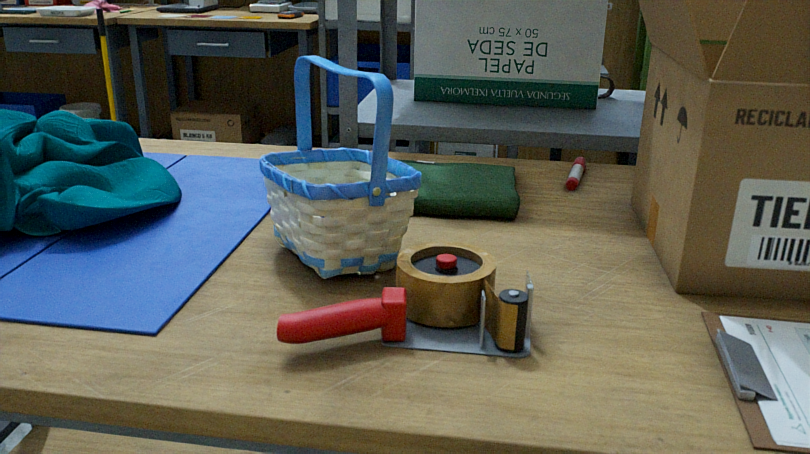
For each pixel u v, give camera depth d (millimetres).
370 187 775
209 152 1312
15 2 3895
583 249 931
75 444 1556
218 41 3385
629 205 1087
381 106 742
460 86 1507
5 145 977
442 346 702
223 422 606
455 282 710
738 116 737
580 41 1439
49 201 885
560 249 929
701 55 725
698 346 712
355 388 638
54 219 904
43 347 690
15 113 1059
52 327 725
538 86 1484
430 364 676
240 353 687
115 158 1095
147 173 1057
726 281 806
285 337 661
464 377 657
